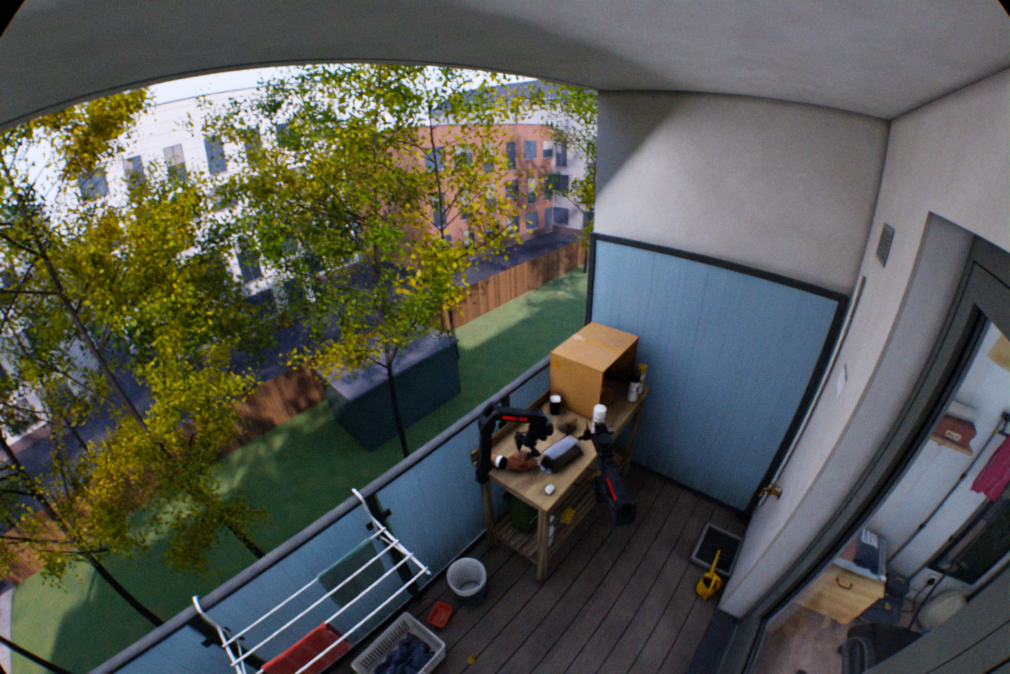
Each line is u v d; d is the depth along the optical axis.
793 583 1.289
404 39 0.802
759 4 0.454
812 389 1.754
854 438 1.068
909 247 0.809
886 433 0.974
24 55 0.185
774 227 1.706
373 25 0.654
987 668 0.180
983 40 0.212
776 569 1.494
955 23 0.223
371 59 0.957
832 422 1.271
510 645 1.813
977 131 0.382
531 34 0.840
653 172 2.023
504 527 2.264
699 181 1.873
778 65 0.828
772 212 1.681
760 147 1.576
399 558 1.789
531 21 0.727
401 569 1.829
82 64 0.313
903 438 0.838
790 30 0.533
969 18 0.190
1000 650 0.176
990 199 0.358
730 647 1.609
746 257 1.878
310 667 1.044
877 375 0.949
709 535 2.286
